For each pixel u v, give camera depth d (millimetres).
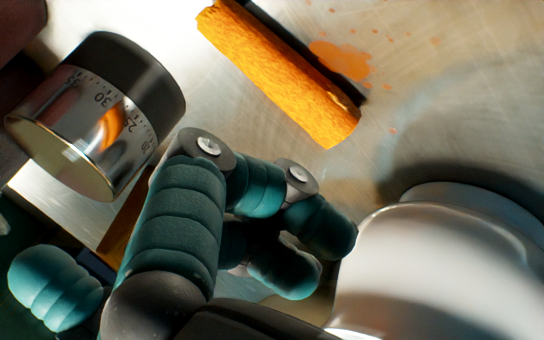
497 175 222
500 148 209
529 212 228
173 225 82
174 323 68
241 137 303
